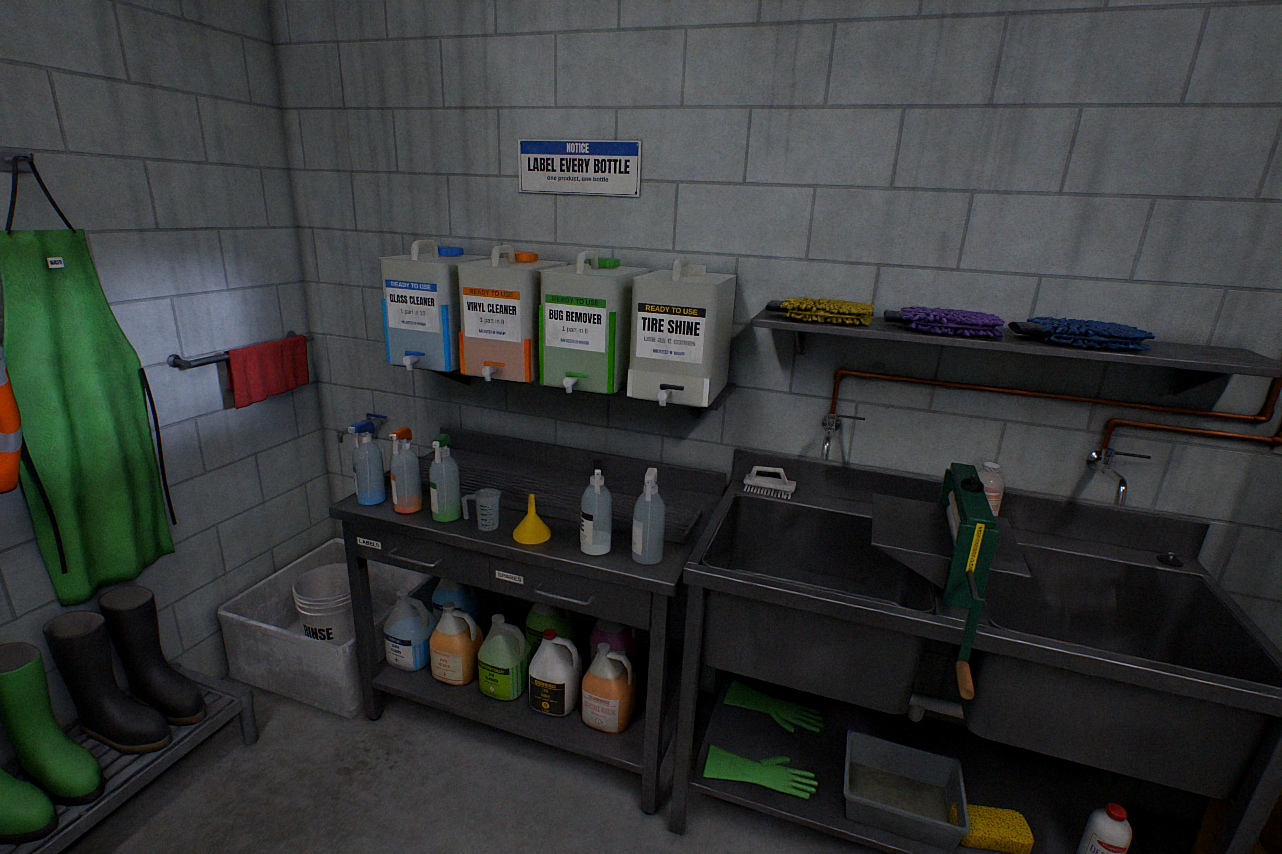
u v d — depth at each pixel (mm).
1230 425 1685
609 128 1982
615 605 1776
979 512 1483
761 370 2051
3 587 1762
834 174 1815
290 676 2340
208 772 2072
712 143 1897
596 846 1887
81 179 1793
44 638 1874
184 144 2041
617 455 2297
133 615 1928
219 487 2333
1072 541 1863
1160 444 1750
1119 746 1453
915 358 1890
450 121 2146
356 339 2549
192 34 2015
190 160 2066
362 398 2629
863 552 1995
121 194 1893
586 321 1856
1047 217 1681
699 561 1679
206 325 2197
